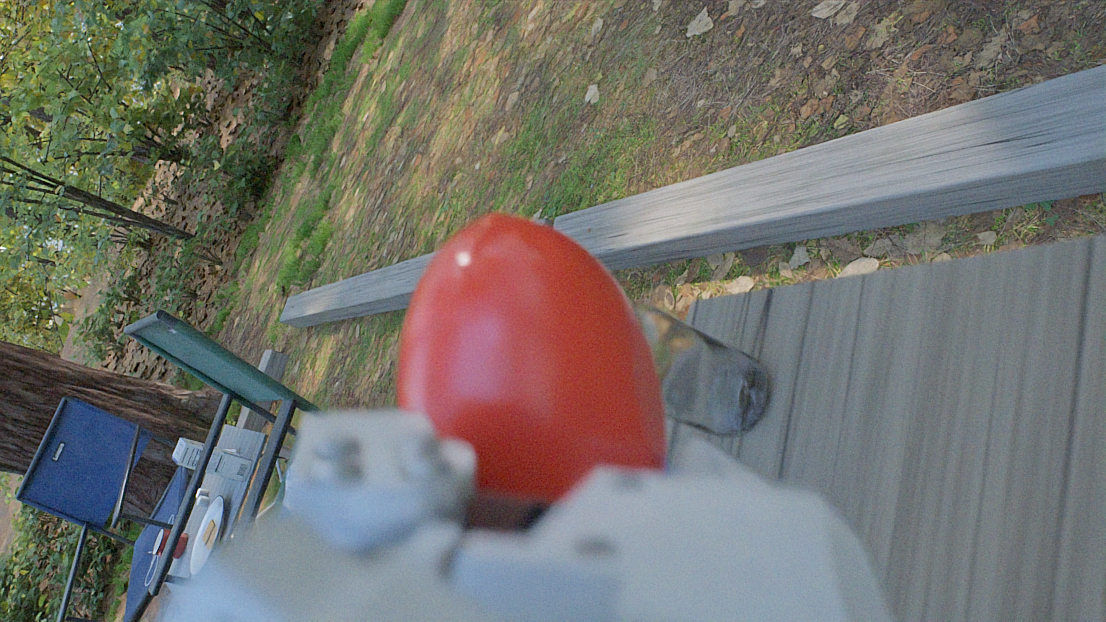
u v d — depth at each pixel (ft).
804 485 0.998
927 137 3.867
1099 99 3.234
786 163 4.618
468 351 0.418
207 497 8.122
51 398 13.014
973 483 0.830
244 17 31.293
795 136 5.072
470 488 0.298
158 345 6.046
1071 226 3.425
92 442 9.962
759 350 1.145
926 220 4.035
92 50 31.201
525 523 0.315
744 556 0.245
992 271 0.900
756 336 1.160
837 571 0.237
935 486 0.861
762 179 4.736
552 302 0.423
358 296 10.144
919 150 3.877
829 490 0.966
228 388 6.326
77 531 19.877
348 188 14.001
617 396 0.427
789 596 0.218
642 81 6.942
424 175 10.819
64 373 13.434
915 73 4.455
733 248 5.100
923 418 0.902
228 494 7.625
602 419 0.421
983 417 0.847
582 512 0.281
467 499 0.296
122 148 31.611
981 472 0.827
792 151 4.620
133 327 5.449
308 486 0.273
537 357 0.413
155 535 10.092
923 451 0.887
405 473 0.286
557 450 0.413
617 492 0.303
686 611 0.209
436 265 0.454
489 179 8.905
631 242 5.618
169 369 22.190
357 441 0.315
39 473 10.055
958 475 0.845
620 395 0.428
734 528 0.268
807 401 1.043
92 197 24.380
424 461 0.286
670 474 1.198
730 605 0.212
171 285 22.953
